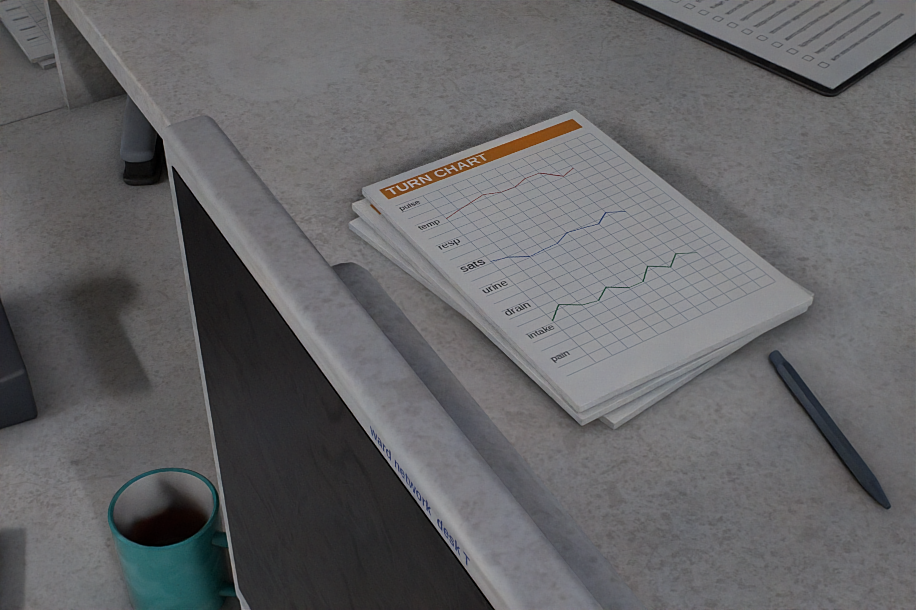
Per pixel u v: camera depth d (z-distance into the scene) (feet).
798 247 3.506
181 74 4.104
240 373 2.232
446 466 1.668
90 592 3.786
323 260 1.953
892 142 3.831
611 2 4.388
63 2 4.525
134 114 5.129
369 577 1.965
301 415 2.002
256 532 2.501
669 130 3.880
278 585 2.484
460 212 3.521
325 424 1.912
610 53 4.171
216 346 2.314
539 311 3.248
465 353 3.235
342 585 2.105
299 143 3.847
